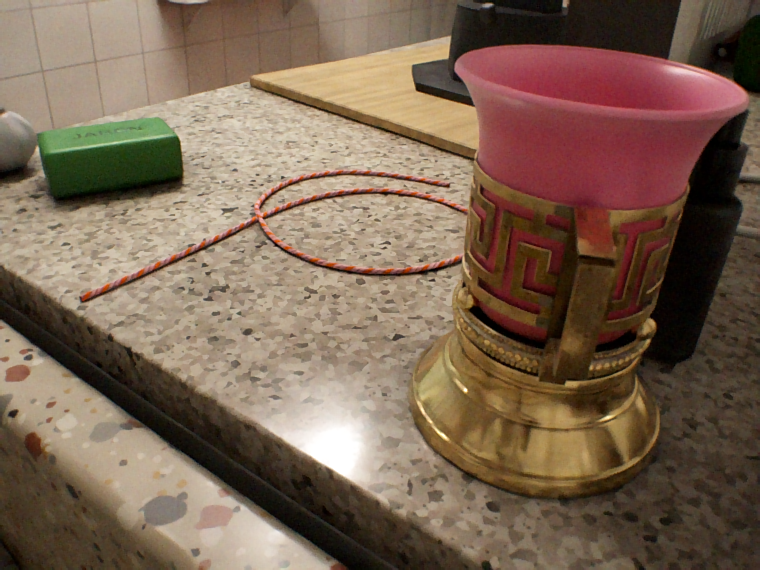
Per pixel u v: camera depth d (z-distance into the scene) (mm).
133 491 244
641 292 205
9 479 315
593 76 235
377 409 261
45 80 1584
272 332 304
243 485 275
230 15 1983
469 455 230
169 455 261
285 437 245
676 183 190
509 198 197
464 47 649
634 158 176
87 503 249
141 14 1737
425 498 222
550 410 225
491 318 227
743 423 260
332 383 273
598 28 326
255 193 445
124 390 311
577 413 225
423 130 548
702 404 270
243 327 306
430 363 264
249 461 263
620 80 231
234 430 261
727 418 263
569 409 225
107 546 256
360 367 284
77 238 378
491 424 230
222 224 401
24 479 296
